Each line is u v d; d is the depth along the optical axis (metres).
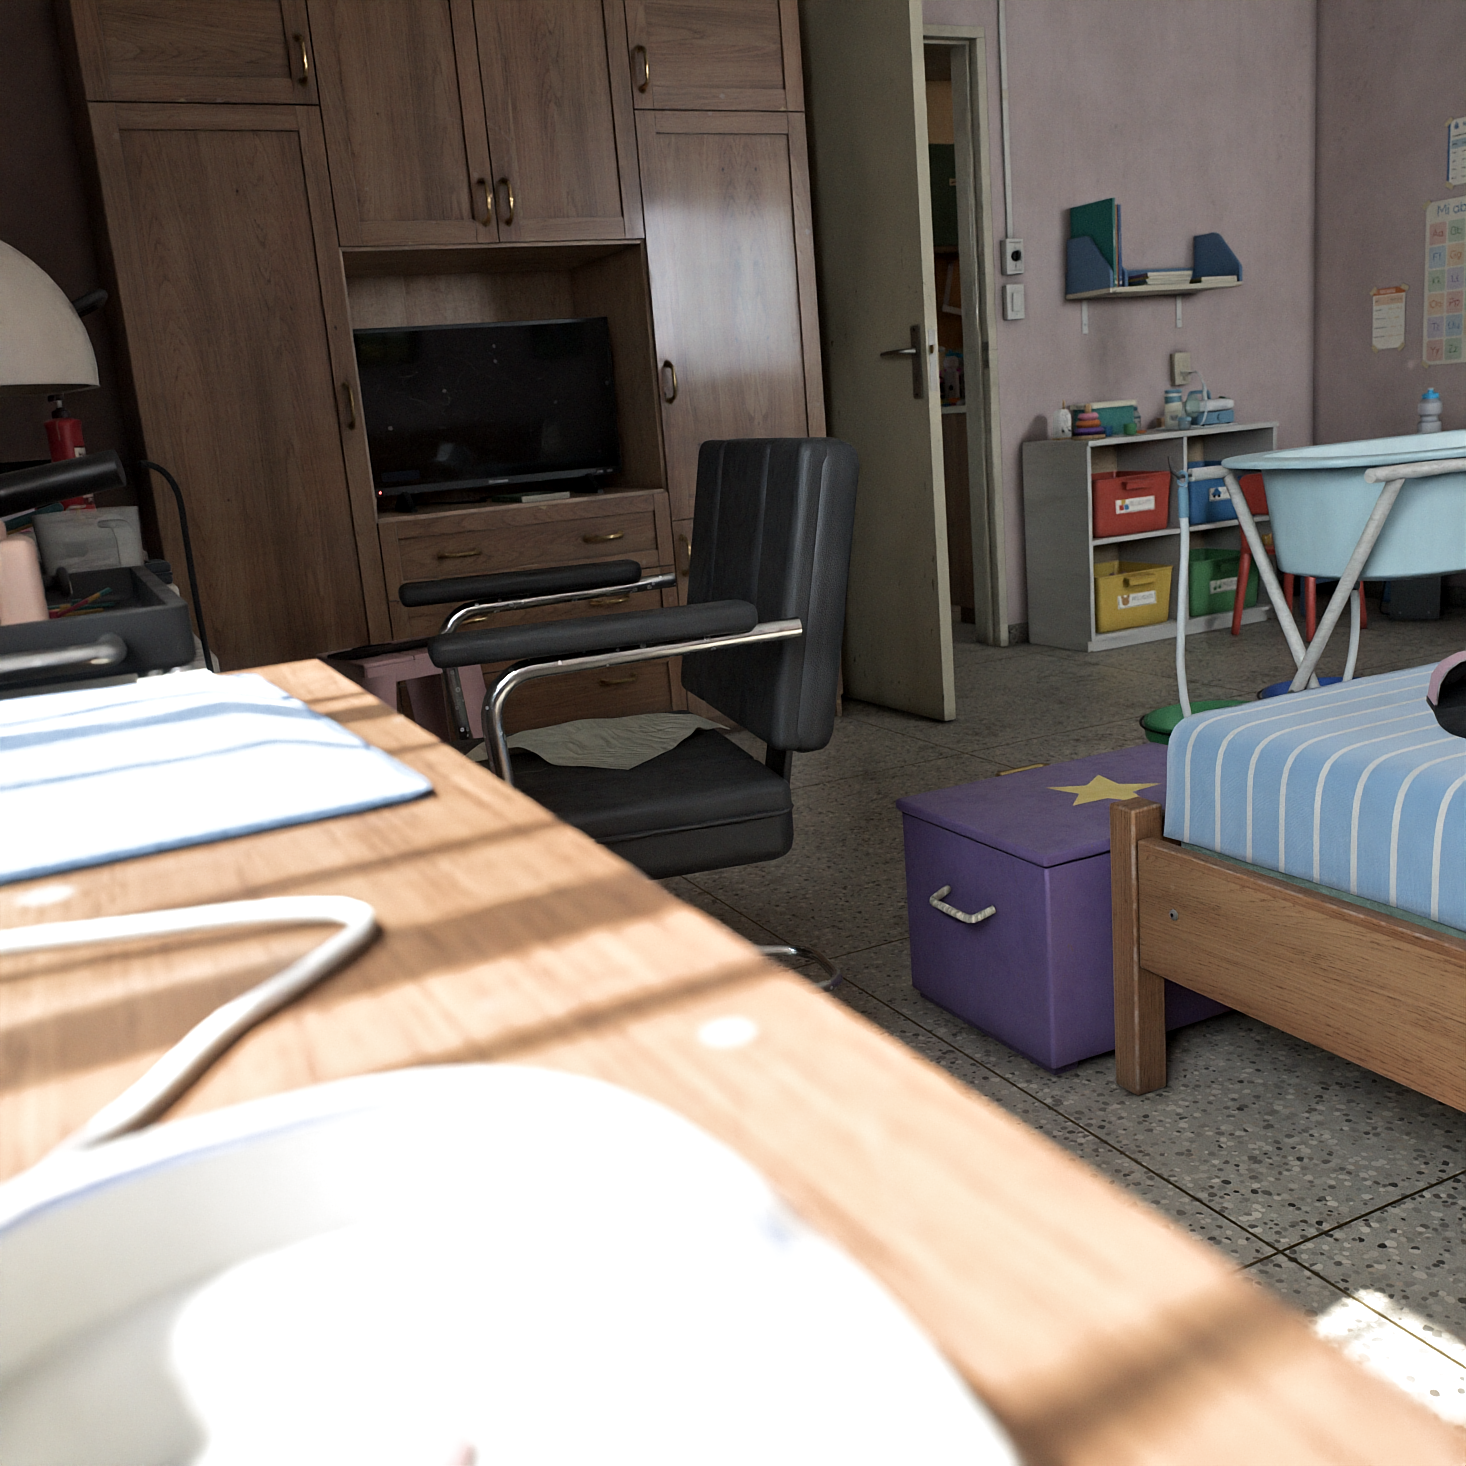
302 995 0.295
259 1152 0.160
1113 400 5.194
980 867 1.981
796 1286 0.125
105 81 3.115
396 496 4.103
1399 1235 1.511
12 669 0.815
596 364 3.945
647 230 3.710
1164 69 5.053
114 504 3.792
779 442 1.631
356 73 3.344
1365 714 1.681
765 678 1.638
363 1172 0.165
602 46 3.588
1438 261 5.033
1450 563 2.213
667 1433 0.146
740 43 3.746
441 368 3.761
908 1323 0.174
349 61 3.333
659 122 3.677
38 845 0.404
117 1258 0.154
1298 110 5.352
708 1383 0.142
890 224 3.841
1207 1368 0.162
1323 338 5.531
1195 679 4.334
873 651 4.290
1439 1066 1.414
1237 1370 0.161
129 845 0.405
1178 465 4.952
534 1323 0.161
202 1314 0.157
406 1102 0.164
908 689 4.158
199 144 3.223
